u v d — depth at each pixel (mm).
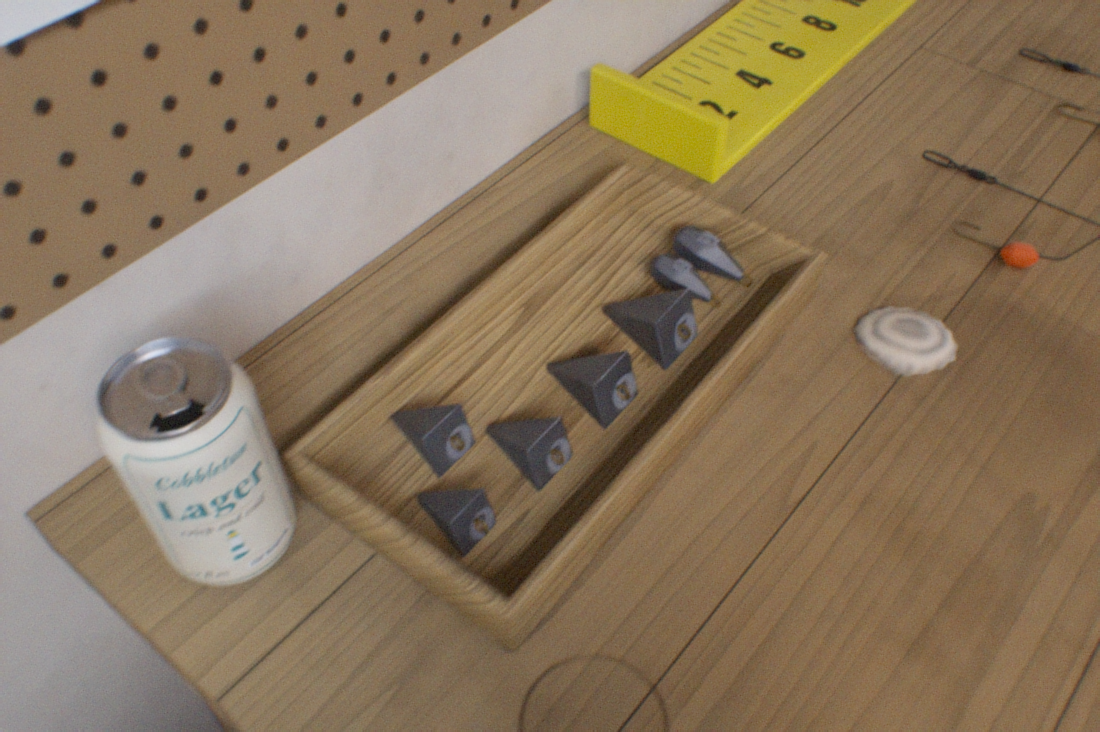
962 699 459
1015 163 716
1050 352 598
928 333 594
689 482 537
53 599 575
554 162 717
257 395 577
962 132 740
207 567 471
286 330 610
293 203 573
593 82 714
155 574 501
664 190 648
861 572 502
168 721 726
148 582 498
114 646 638
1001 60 802
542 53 691
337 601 491
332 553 509
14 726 601
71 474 540
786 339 605
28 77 392
